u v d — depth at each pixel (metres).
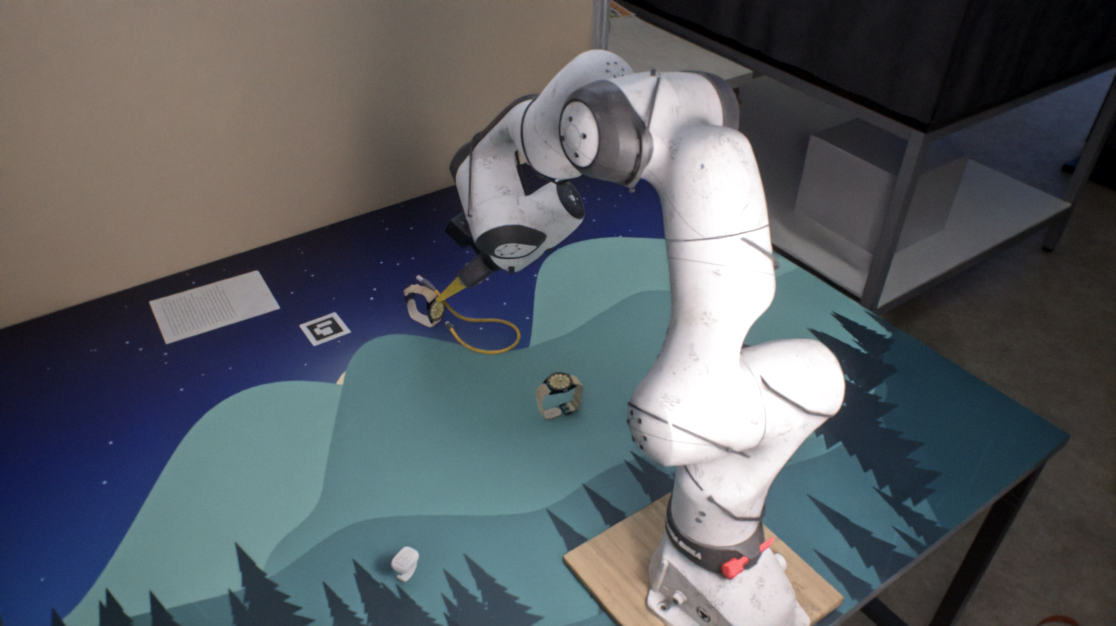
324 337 1.559
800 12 2.540
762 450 0.948
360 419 1.395
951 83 2.256
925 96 2.297
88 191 1.525
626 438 1.373
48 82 1.397
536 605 1.129
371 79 1.740
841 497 1.285
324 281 1.697
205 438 1.355
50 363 1.488
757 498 0.983
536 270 1.741
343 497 1.266
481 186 1.246
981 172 3.513
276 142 1.689
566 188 1.285
